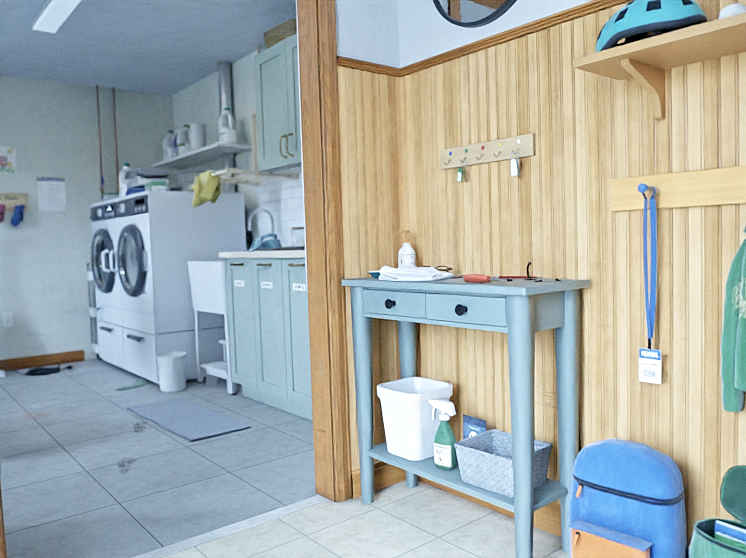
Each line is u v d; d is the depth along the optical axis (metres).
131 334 4.562
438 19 2.239
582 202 1.824
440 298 1.888
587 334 1.839
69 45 4.275
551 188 1.904
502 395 2.105
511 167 1.960
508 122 2.015
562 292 1.777
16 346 5.030
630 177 1.686
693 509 1.623
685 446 1.633
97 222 5.093
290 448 2.881
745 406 1.509
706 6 1.520
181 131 5.199
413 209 2.387
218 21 3.937
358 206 2.289
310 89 2.214
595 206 1.792
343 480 2.266
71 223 5.277
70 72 4.922
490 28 2.060
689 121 1.571
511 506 1.725
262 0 3.624
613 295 1.768
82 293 5.348
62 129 5.210
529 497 1.687
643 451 1.536
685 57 1.497
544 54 1.891
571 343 1.786
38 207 5.110
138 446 2.972
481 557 1.830
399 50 2.409
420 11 2.307
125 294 4.640
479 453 1.831
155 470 2.641
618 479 1.538
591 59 1.524
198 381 4.342
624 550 1.483
